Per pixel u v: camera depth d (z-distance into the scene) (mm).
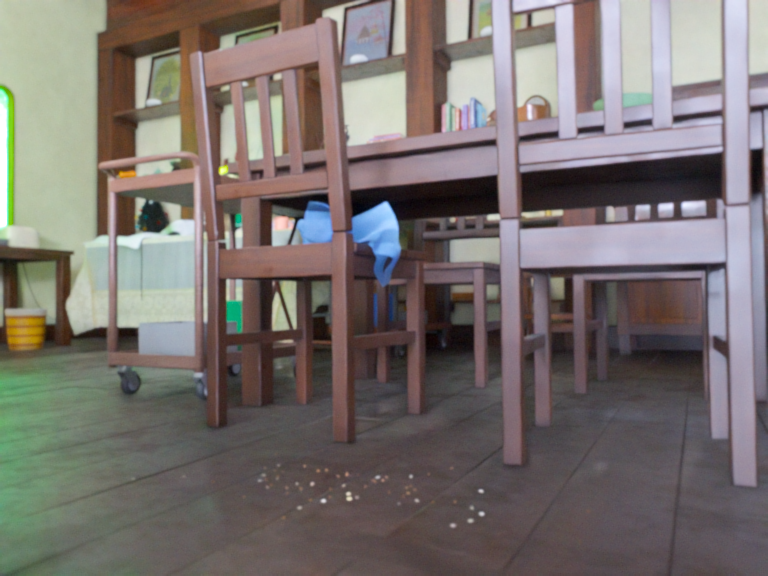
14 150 4974
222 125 5348
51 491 1045
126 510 948
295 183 1445
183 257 4003
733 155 1035
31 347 4216
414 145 1606
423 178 1633
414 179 1645
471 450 1298
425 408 1804
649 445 1327
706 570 720
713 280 1383
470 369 2787
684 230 1078
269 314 1901
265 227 1893
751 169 1868
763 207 1306
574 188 2139
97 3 5705
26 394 2165
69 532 859
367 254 1486
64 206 5363
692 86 3692
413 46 4232
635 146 1099
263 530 858
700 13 3689
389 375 2372
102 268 4339
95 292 4355
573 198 2139
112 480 1106
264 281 1883
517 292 1180
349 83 4779
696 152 1342
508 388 1183
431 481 1080
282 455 1276
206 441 1407
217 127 5307
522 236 1187
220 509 947
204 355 1945
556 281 4039
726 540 808
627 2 3876
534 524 871
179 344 2042
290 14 4704
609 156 1120
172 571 731
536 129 1463
